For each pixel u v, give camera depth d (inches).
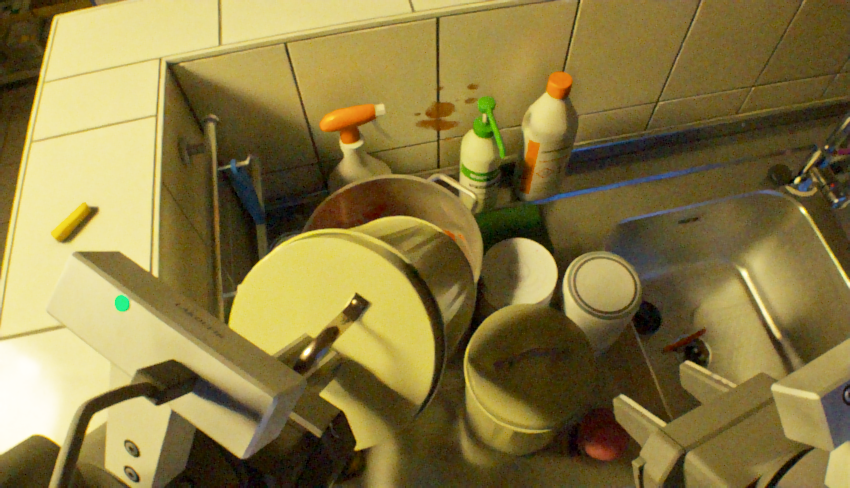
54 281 21.24
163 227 23.02
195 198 28.32
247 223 39.68
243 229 38.02
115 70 27.12
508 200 40.69
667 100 39.48
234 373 6.87
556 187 39.73
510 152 40.52
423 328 14.92
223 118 31.66
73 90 26.50
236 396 6.86
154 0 29.87
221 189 34.10
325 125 30.98
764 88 40.61
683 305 47.28
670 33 33.77
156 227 22.45
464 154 35.58
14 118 92.86
